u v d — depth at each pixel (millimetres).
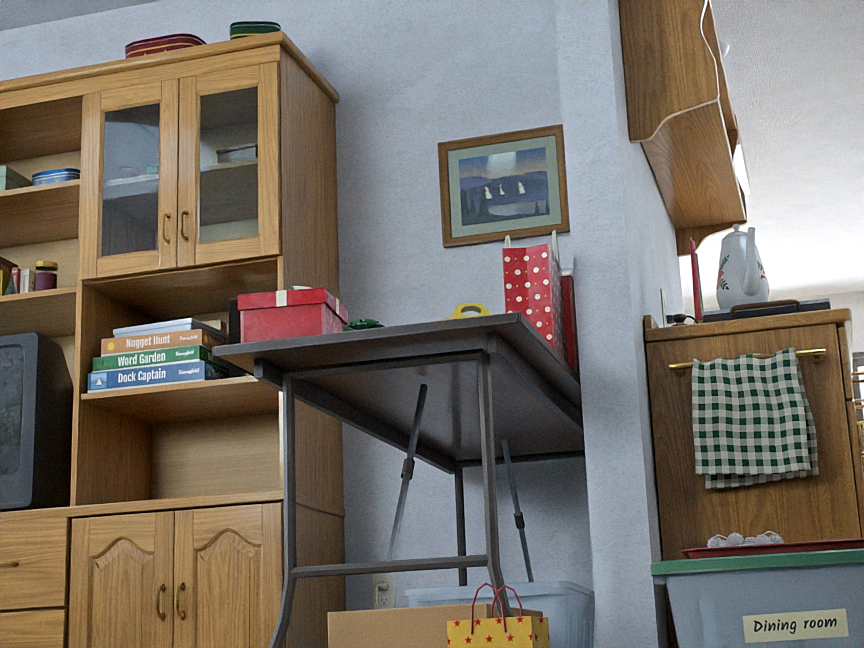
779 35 5184
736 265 3134
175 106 4048
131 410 4114
